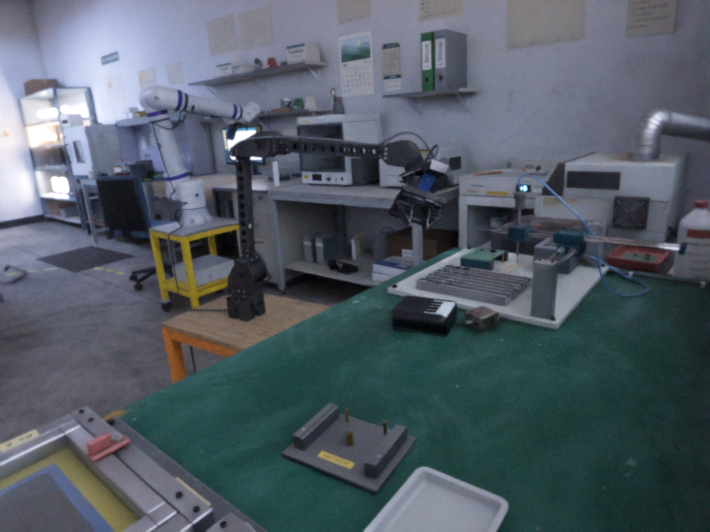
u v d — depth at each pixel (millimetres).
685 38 2160
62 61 6502
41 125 6878
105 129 5413
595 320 928
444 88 2697
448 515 493
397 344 886
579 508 492
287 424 669
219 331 1406
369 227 3709
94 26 5671
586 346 830
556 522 477
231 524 403
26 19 6716
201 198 3015
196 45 4495
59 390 2288
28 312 3378
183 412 712
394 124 3316
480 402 690
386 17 3134
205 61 4470
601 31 2373
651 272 1286
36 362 2595
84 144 5360
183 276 3097
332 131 3509
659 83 2274
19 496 479
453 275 1144
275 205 3244
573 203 1630
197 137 4595
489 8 2697
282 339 938
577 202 1621
